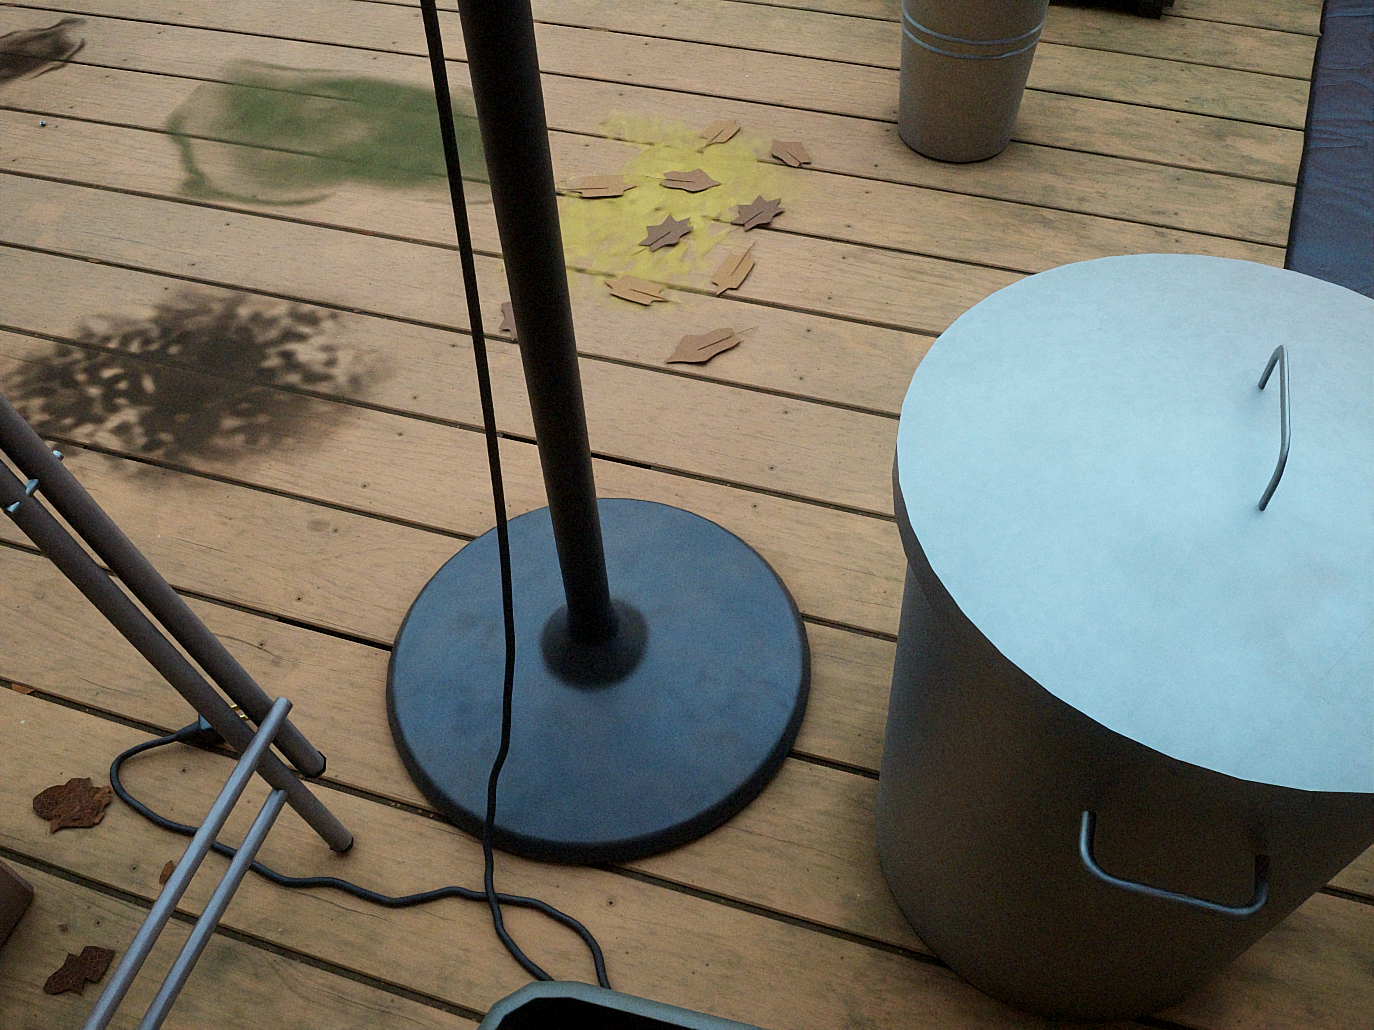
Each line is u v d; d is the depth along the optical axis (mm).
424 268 1493
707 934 940
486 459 1279
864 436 1286
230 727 850
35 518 690
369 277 1484
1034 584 576
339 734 1065
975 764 681
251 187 1619
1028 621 566
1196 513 582
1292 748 519
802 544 1193
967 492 615
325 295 1464
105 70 1842
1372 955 911
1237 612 551
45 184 1643
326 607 1157
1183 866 628
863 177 1599
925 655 693
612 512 1192
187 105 1764
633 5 1919
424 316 1433
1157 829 604
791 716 1042
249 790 1031
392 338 1409
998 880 748
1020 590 575
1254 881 636
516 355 1384
